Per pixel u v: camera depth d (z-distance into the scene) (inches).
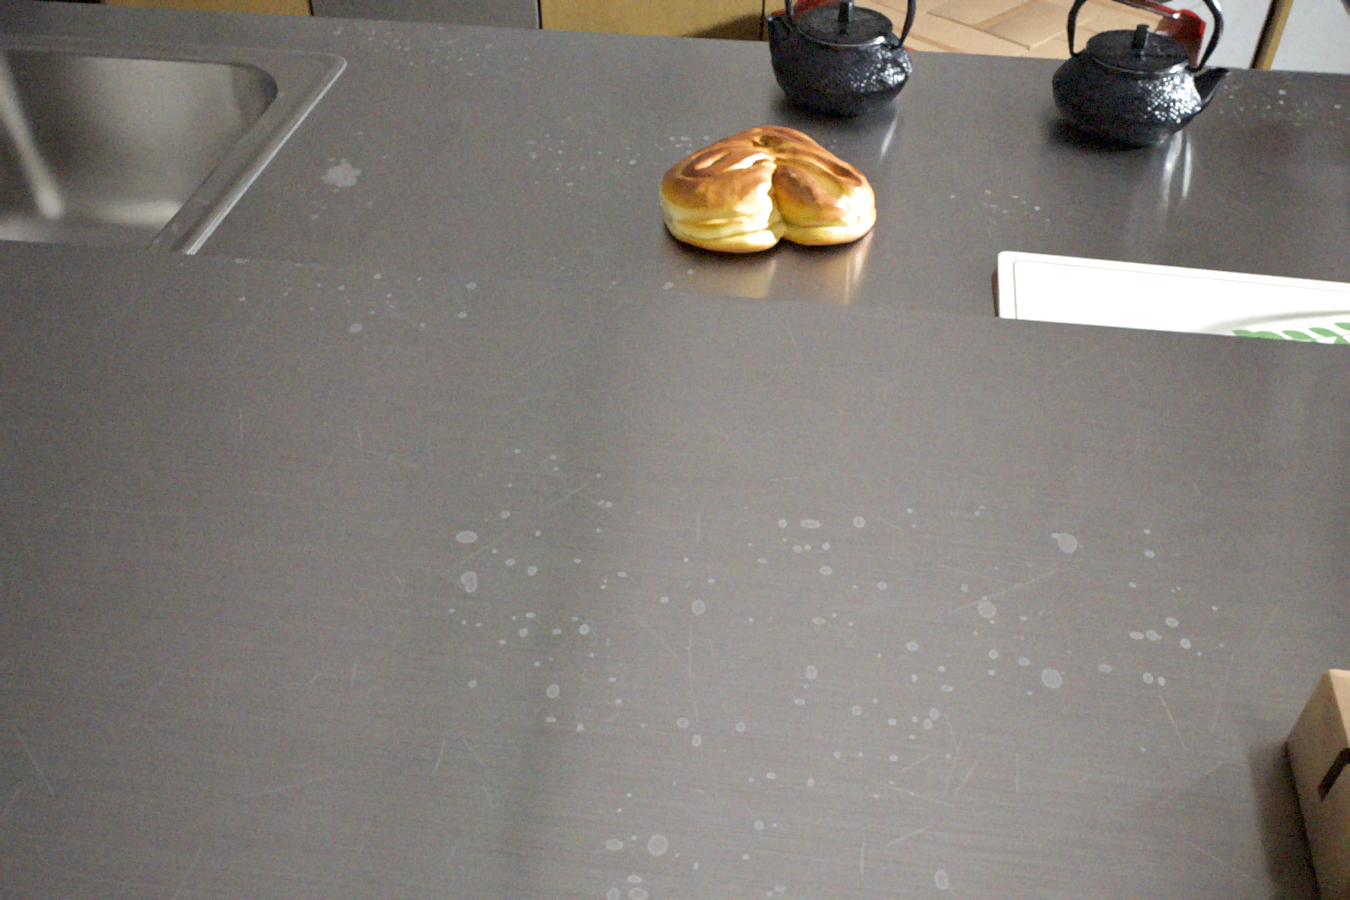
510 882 13.15
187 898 13.00
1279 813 13.79
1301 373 19.96
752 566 16.68
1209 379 19.84
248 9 124.79
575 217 34.91
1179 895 13.04
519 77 41.99
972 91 41.20
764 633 15.78
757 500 17.67
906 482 17.96
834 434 18.78
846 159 37.55
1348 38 113.78
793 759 14.33
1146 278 31.87
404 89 41.26
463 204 35.45
